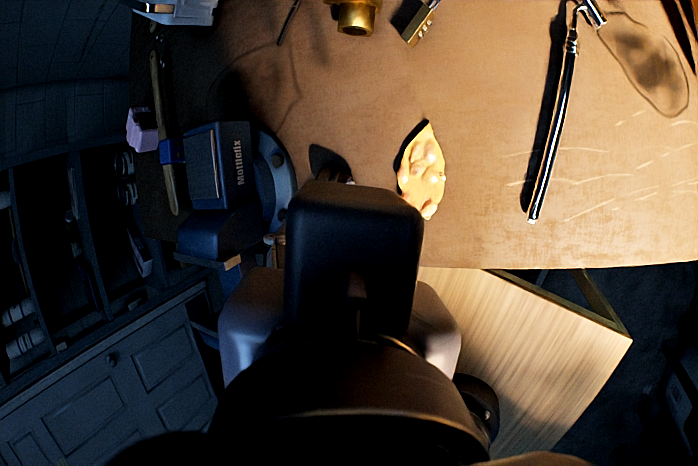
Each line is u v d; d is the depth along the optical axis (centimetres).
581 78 20.6
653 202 19.3
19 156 45.7
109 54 85.8
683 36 13.1
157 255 119.4
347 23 24.3
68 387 75.3
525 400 45.4
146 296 139.8
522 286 43.1
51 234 80.2
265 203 32.5
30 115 62.4
